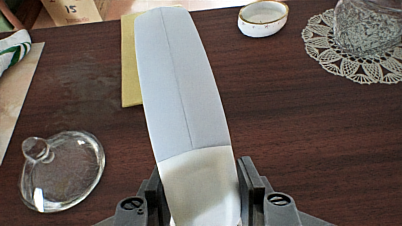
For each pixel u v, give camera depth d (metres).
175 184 0.118
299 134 0.355
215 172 0.121
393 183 0.311
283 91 0.398
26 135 0.380
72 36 0.503
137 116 0.387
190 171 0.119
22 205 0.322
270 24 0.442
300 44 0.453
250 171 0.125
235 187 0.122
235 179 0.121
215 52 0.454
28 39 0.489
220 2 1.964
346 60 0.424
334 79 0.405
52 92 0.424
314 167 0.328
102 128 0.379
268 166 0.332
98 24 0.519
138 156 0.350
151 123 0.121
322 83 0.402
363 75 0.404
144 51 0.146
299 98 0.389
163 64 0.136
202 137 0.116
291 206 0.098
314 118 0.368
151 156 0.349
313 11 0.502
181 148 0.115
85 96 0.415
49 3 1.741
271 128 0.363
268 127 0.364
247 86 0.407
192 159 0.116
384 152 0.333
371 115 0.365
